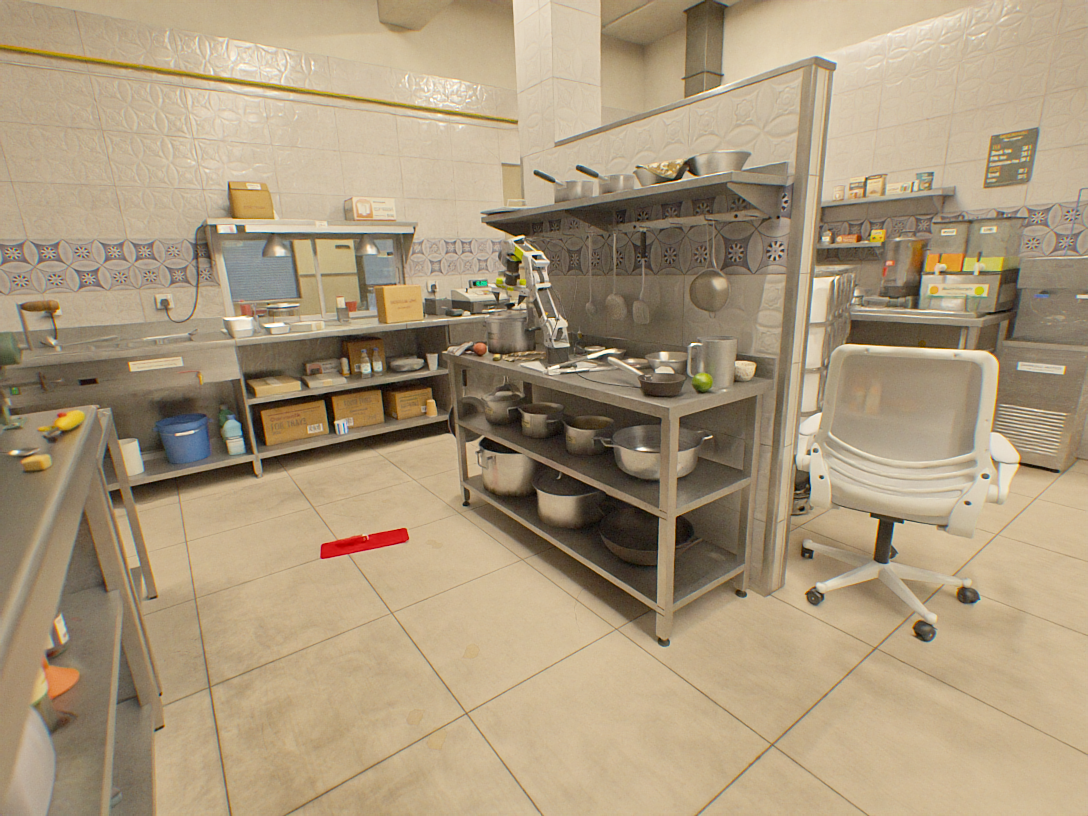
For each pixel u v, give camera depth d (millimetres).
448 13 4111
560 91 2526
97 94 3058
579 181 2241
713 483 1871
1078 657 1693
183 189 3371
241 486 3316
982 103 3318
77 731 974
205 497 3170
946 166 3519
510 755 1427
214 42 3320
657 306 2228
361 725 1538
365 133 3930
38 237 3030
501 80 4467
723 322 1985
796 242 1709
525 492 2638
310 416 3656
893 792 1292
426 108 4119
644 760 1398
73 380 2772
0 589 554
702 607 2003
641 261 2254
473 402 2945
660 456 1809
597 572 2033
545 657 1778
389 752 1449
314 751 1460
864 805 1264
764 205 1693
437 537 2597
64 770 897
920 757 1378
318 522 2799
